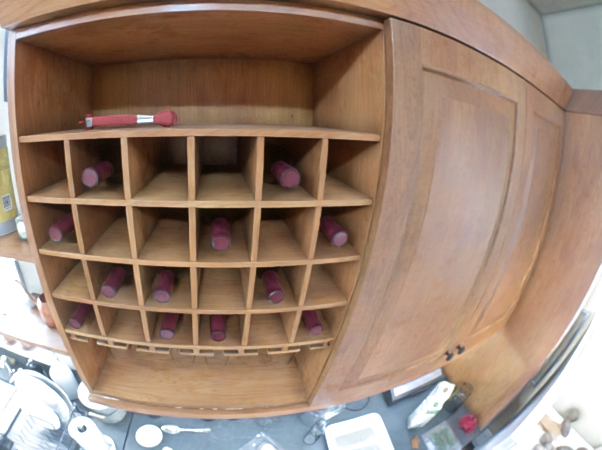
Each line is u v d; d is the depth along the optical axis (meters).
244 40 0.433
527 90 0.250
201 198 0.376
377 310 0.378
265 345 0.430
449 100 0.286
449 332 0.412
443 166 0.312
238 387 0.546
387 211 0.332
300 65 0.581
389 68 0.293
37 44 0.360
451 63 0.270
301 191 0.405
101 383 0.534
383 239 0.343
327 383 0.435
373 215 0.353
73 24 0.306
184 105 0.617
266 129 0.337
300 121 0.614
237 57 0.570
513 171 0.299
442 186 0.320
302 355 0.577
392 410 0.638
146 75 0.603
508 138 0.286
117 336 0.449
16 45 0.316
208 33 0.397
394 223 0.336
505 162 0.298
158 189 0.424
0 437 0.448
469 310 0.389
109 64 0.597
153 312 0.482
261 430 0.719
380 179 0.337
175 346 0.438
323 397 0.452
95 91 0.615
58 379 0.758
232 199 0.371
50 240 0.436
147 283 0.448
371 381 0.446
